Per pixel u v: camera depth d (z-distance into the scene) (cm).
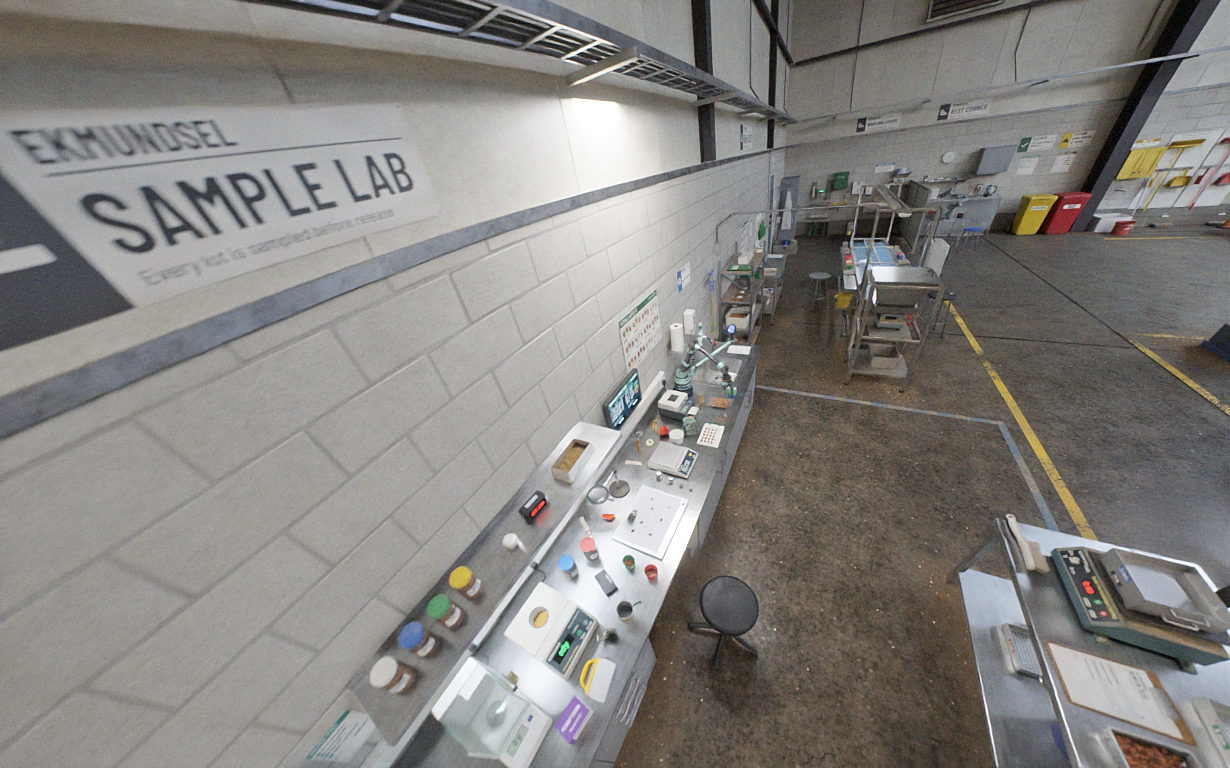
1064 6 499.1
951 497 240.1
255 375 69.2
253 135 61.1
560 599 147.2
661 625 214.9
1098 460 233.0
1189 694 92.7
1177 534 180.6
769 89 540.4
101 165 46.2
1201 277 404.8
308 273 74.6
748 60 392.7
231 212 60.9
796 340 480.0
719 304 417.6
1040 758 118.1
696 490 200.3
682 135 248.7
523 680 133.2
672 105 225.6
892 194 391.0
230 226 61.2
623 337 217.3
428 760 114.4
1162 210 568.2
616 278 199.3
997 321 418.5
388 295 92.3
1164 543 178.9
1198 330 321.7
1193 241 498.9
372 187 82.5
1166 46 462.6
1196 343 306.8
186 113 52.8
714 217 354.9
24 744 46.1
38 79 39.9
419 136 90.0
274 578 77.0
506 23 83.9
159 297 54.6
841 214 885.1
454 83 95.0
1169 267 443.9
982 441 273.7
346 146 75.5
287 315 71.8
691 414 259.3
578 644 135.8
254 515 72.2
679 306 299.7
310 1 56.1
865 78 695.5
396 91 82.2
